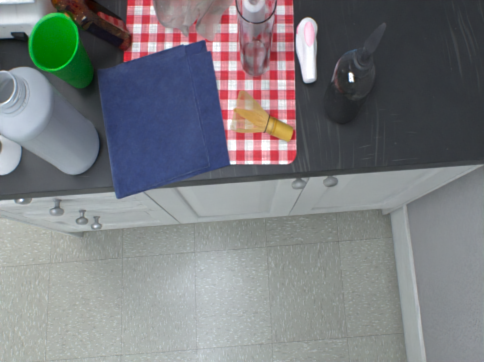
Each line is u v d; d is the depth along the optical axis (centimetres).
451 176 101.2
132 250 156.4
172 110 69.9
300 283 153.5
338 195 114.9
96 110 71.1
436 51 72.9
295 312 151.4
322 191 107.2
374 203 136.1
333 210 139.5
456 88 71.4
